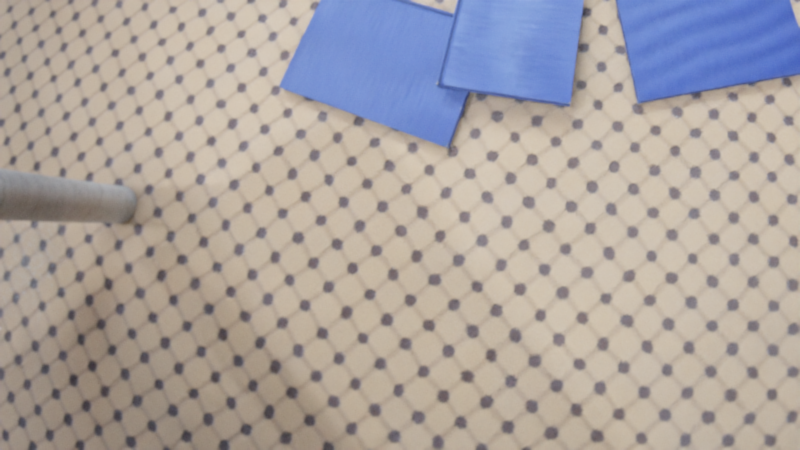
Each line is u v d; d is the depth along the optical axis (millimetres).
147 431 376
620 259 447
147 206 448
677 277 442
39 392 378
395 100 483
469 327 423
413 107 481
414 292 432
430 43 504
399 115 478
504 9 508
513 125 488
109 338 402
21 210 323
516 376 410
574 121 491
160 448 372
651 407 403
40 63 495
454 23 501
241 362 404
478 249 447
